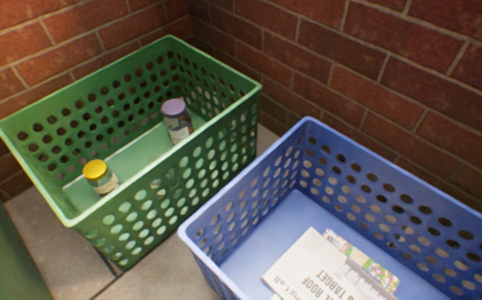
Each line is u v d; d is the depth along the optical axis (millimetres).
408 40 545
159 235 791
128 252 724
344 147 658
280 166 715
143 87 1047
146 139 1054
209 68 874
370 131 735
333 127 823
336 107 772
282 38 770
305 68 772
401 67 584
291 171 797
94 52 856
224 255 756
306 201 883
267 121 1046
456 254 608
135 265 780
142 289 742
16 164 872
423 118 612
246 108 768
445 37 498
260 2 753
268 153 623
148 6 895
